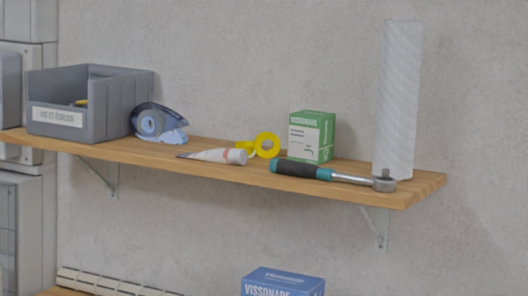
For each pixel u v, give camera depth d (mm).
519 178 1459
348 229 1606
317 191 1397
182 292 1784
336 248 1622
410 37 1386
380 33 1525
